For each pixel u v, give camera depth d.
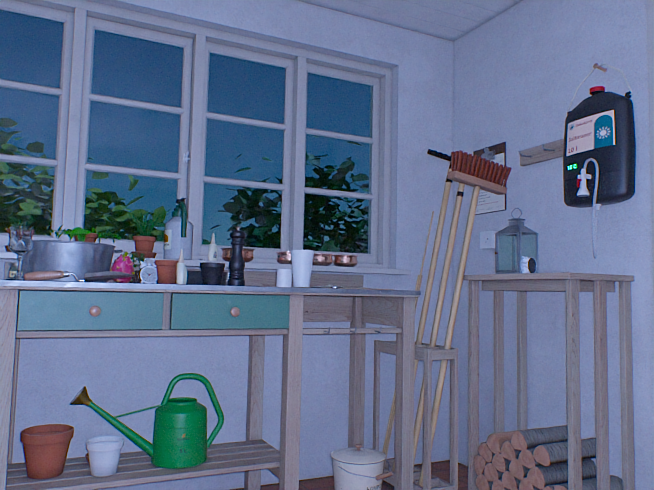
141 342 2.305
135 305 1.842
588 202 2.164
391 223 2.922
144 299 1.855
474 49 2.956
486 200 2.805
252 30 2.602
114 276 1.799
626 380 2.023
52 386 2.155
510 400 2.596
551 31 2.501
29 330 1.707
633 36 2.143
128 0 2.368
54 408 2.153
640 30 2.119
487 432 2.716
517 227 2.314
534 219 2.528
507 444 2.163
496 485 2.203
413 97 2.974
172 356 2.355
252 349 2.421
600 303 1.990
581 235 2.302
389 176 2.949
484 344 2.767
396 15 2.838
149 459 2.086
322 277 2.636
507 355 2.628
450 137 3.064
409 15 2.835
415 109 2.975
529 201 2.560
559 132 2.431
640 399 2.038
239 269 2.019
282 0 2.678
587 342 2.248
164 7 2.432
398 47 2.952
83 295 1.776
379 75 2.987
